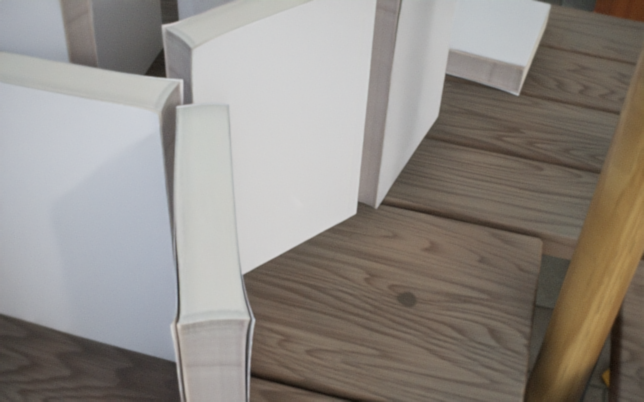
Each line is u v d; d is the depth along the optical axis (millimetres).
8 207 464
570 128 711
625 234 463
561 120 718
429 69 635
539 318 1518
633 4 2120
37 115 411
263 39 464
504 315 558
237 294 314
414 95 620
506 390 515
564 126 712
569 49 806
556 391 564
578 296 506
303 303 558
